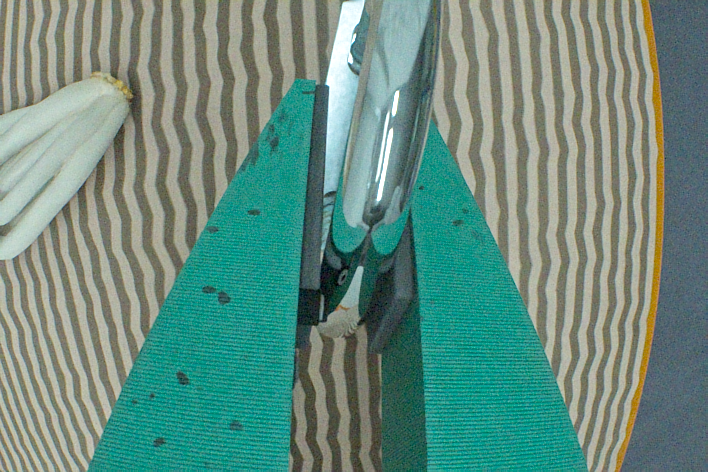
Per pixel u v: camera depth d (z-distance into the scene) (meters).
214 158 0.157
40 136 0.136
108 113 0.134
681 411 0.192
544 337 0.176
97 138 0.131
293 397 0.179
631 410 0.188
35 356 0.174
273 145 0.055
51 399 0.179
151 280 0.167
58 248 0.161
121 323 0.171
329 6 0.145
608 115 0.155
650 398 0.188
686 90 0.153
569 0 0.145
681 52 0.149
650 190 0.163
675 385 0.188
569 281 0.171
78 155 0.128
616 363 0.181
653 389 0.187
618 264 0.170
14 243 0.130
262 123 0.155
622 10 0.145
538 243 0.167
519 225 0.165
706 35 0.146
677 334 0.180
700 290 0.175
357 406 0.181
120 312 0.170
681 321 0.179
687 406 0.192
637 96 0.153
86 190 0.155
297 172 0.053
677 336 0.181
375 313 0.057
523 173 0.161
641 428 0.193
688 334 0.181
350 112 0.134
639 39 0.148
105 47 0.145
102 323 0.171
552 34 0.148
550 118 0.156
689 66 0.150
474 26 0.148
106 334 0.172
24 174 0.128
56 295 0.167
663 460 0.200
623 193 0.163
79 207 0.156
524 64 0.151
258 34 0.147
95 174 0.155
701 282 0.174
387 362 0.057
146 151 0.155
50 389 0.178
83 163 0.129
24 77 0.145
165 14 0.144
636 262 0.170
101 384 0.177
